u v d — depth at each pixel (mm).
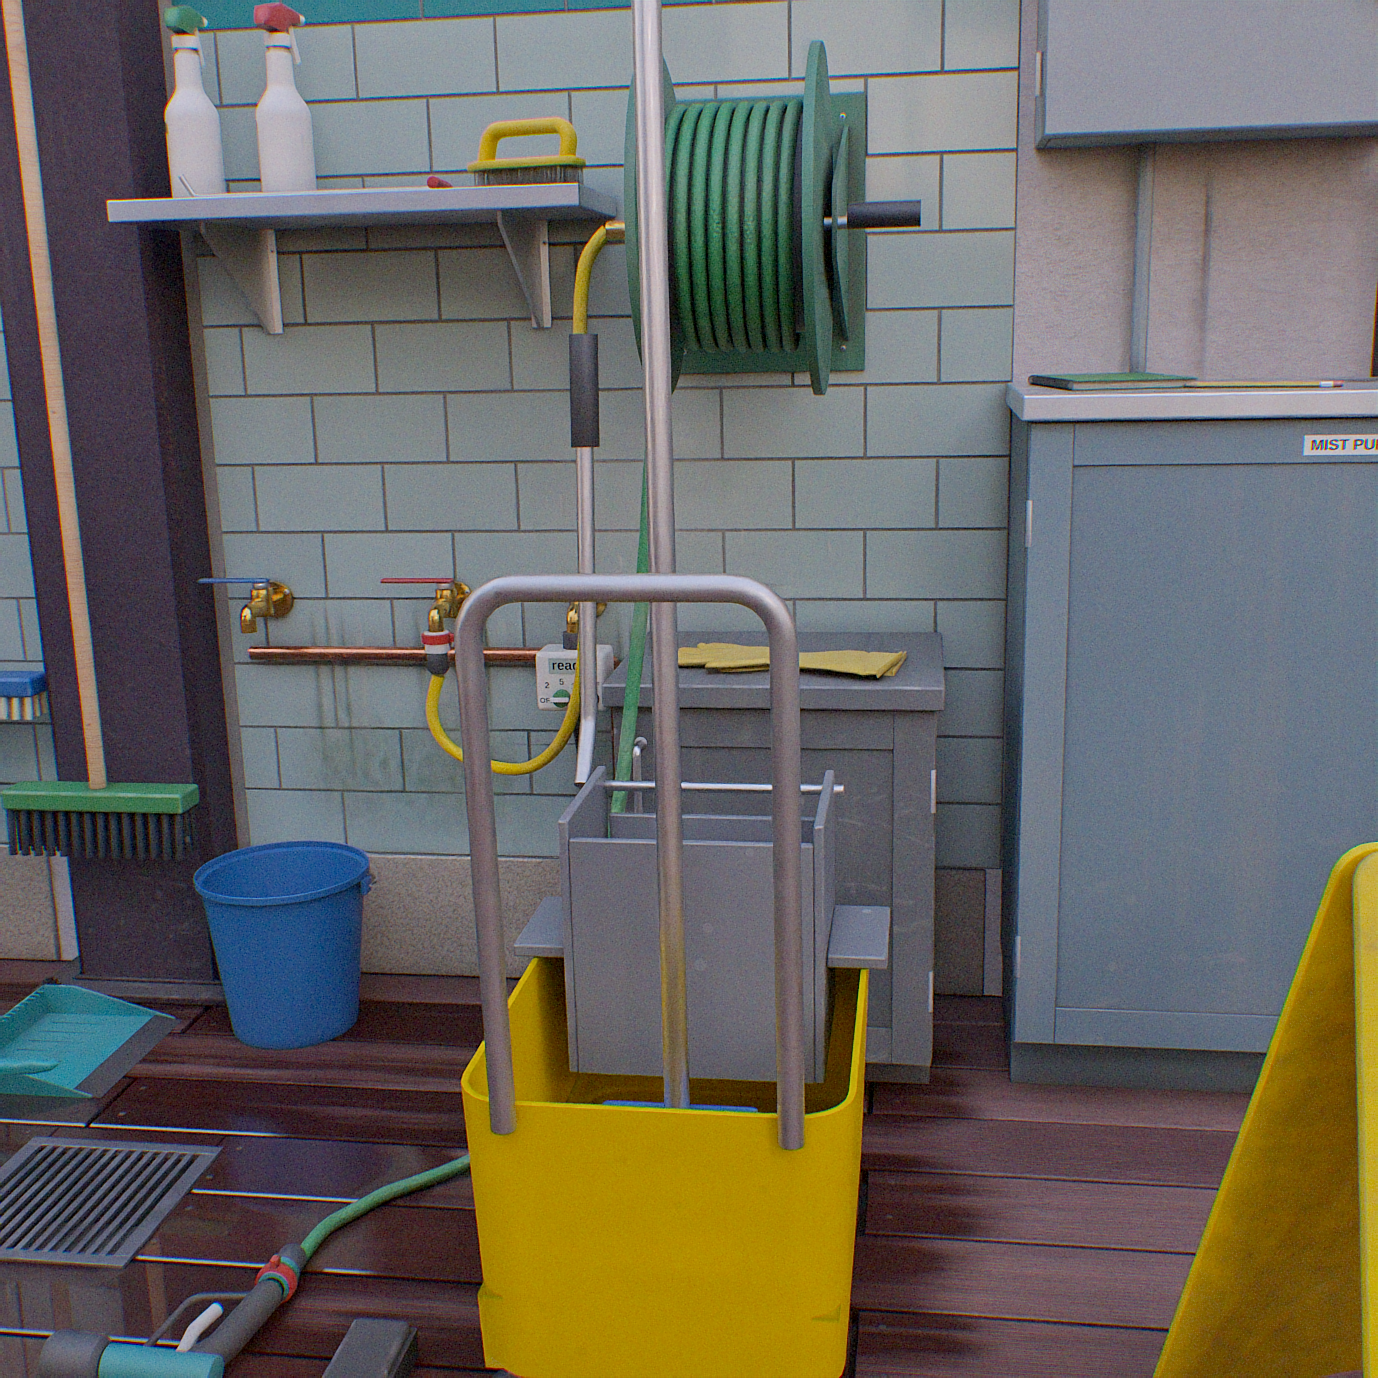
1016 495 2025
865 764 1919
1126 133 1910
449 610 2248
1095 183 2063
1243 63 1871
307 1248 1719
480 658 1188
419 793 2402
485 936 1248
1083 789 1903
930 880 1939
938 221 2100
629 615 2287
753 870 1516
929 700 1874
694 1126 1289
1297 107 1873
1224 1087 2037
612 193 2152
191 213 1999
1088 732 1886
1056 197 2074
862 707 1888
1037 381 2000
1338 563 1799
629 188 1688
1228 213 2048
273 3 2159
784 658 1147
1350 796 1858
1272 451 1778
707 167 1755
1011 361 2127
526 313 2207
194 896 2389
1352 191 2021
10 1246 1756
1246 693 1848
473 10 2123
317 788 2423
